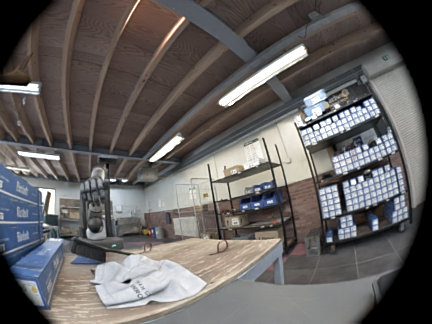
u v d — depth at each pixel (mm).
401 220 581
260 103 3004
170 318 152
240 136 3524
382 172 913
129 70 1738
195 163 4784
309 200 2159
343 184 1320
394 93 930
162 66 1828
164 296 236
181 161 5433
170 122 3254
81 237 747
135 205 7515
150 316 164
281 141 2815
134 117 2812
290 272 1280
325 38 1296
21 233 175
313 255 1447
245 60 1679
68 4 471
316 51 1570
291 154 2636
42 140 2377
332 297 105
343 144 1861
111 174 6043
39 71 988
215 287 275
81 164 4392
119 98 2206
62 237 4147
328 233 1460
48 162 3439
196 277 314
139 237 5863
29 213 257
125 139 3546
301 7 930
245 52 1551
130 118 2809
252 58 1647
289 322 99
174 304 208
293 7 964
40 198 379
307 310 107
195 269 403
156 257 561
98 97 1814
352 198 1209
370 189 1027
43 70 1024
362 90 1492
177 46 1559
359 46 1161
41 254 194
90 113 2303
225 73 2140
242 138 3517
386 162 1150
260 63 1660
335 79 1843
